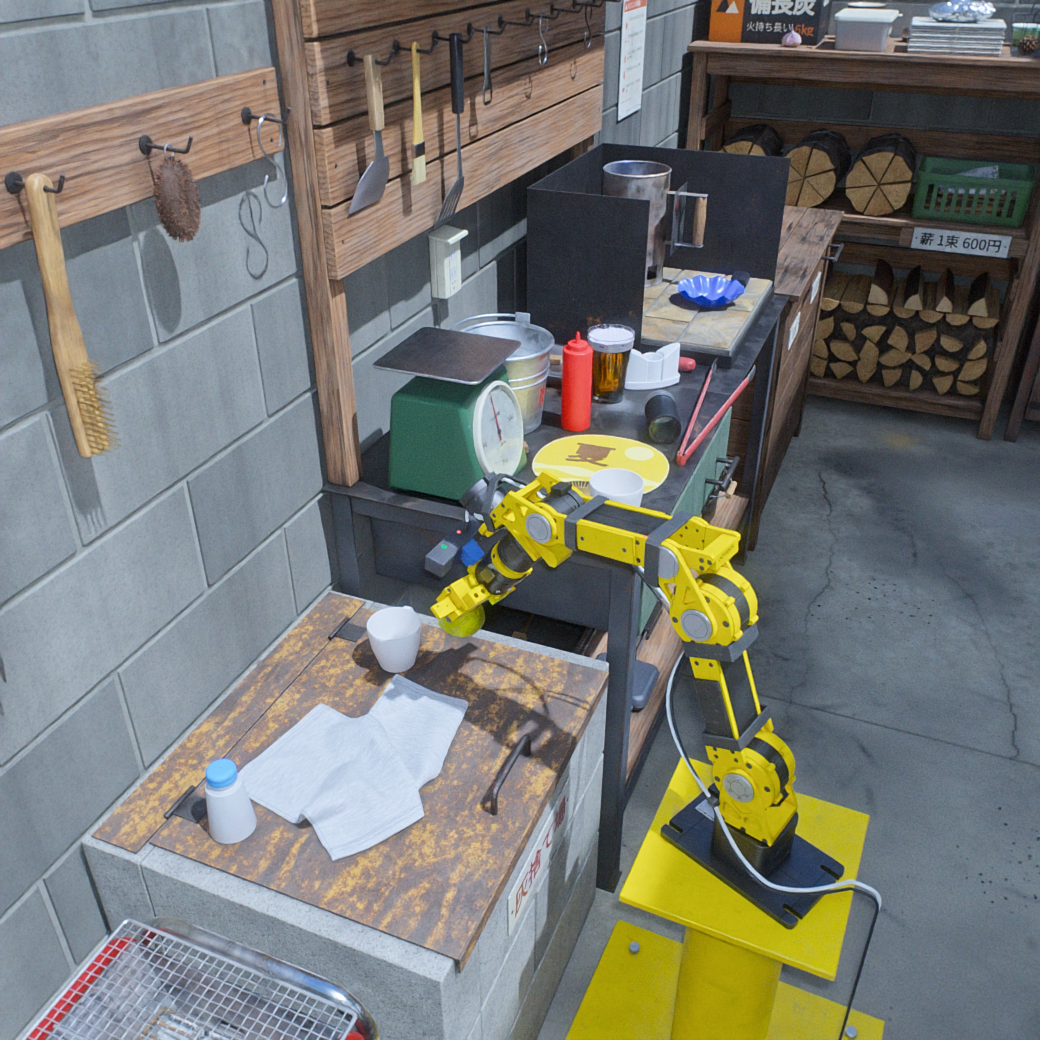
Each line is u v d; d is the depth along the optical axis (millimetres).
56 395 1167
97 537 1283
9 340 1091
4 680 1132
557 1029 1741
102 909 1435
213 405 1438
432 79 1679
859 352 3712
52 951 1354
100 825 1356
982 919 1926
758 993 1389
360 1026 1054
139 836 1340
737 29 3355
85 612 1283
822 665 2563
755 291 2463
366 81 1441
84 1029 1060
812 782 2225
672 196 2536
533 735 1498
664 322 2286
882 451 3551
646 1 2871
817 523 3144
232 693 1580
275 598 1695
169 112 1212
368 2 1460
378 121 1471
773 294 2553
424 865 1297
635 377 2066
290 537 1700
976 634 2669
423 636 1700
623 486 1640
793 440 3624
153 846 1332
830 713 2420
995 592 2830
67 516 1221
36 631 1212
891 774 2245
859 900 1963
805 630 2686
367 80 1440
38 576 1197
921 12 3423
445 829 1347
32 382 1131
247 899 1260
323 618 1744
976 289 3554
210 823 1323
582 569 1674
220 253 1386
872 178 3366
